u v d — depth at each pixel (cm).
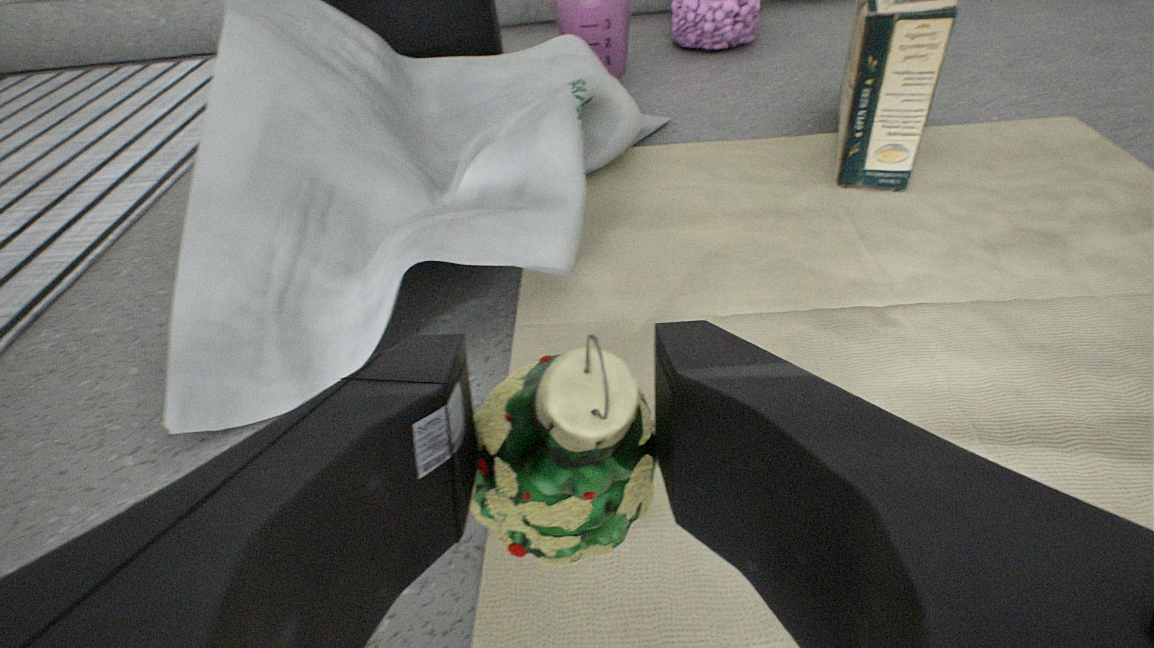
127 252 33.0
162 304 29.0
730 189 32.3
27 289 30.5
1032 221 28.1
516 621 16.4
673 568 17.1
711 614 16.1
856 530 5.7
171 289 29.9
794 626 7.0
